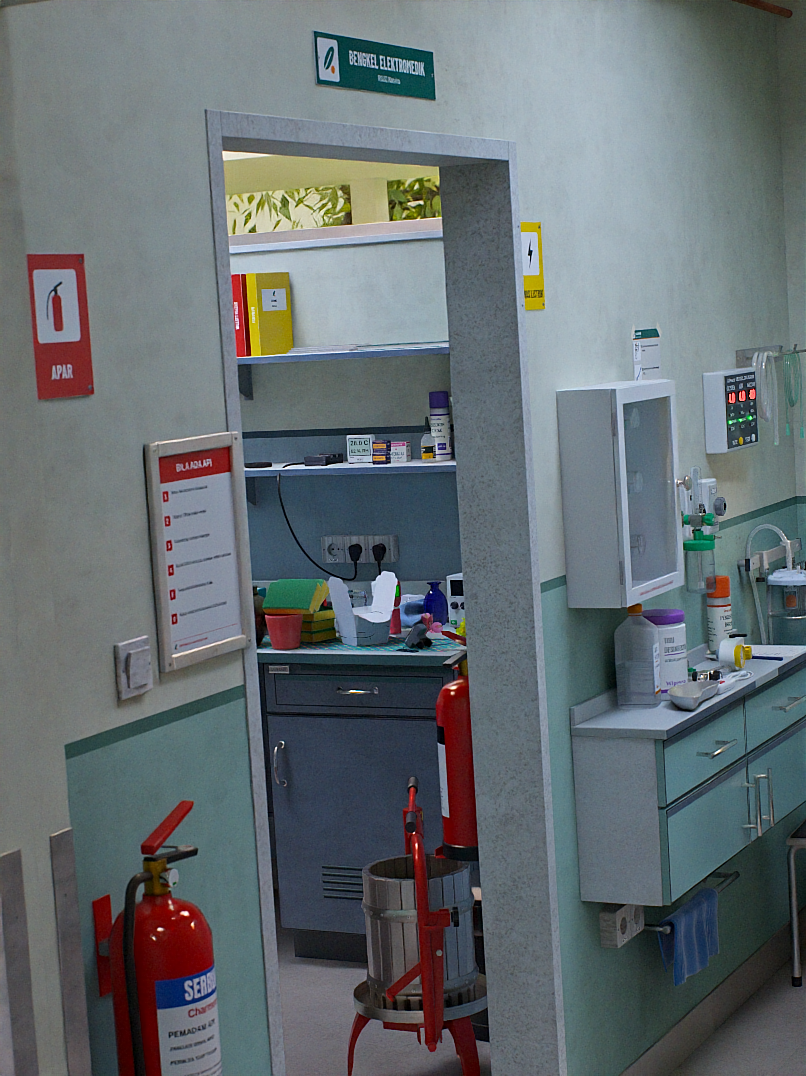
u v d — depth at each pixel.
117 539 3.203
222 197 3.460
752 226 5.834
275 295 6.774
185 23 3.376
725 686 4.977
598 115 4.874
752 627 5.806
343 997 5.951
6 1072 2.651
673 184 5.297
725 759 4.979
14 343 2.660
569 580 4.686
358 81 3.867
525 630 4.541
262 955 3.558
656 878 4.661
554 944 4.607
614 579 4.640
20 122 3.005
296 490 6.936
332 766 6.147
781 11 5.893
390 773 6.067
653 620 4.909
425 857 5.280
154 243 3.295
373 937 5.125
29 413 2.686
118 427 3.207
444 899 5.070
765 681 5.204
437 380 6.673
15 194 2.664
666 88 5.260
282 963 6.301
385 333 6.732
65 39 3.099
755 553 5.736
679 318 5.327
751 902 5.780
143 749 3.258
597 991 4.826
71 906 2.751
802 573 5.668
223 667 3.459
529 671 4.548
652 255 5.167
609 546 4.636
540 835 4.581
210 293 3.434
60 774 2.736
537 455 4.559
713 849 4.901
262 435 6.968
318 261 6.806
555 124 4.658
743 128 5.774
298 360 6.603
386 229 6.745
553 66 4.651
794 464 6.149
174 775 3.332
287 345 6.833
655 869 4.659
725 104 5.646
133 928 3.039
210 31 3.440
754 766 5.164
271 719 6.218
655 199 5.187
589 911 4.789
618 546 4.632
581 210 4.782
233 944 3.479
